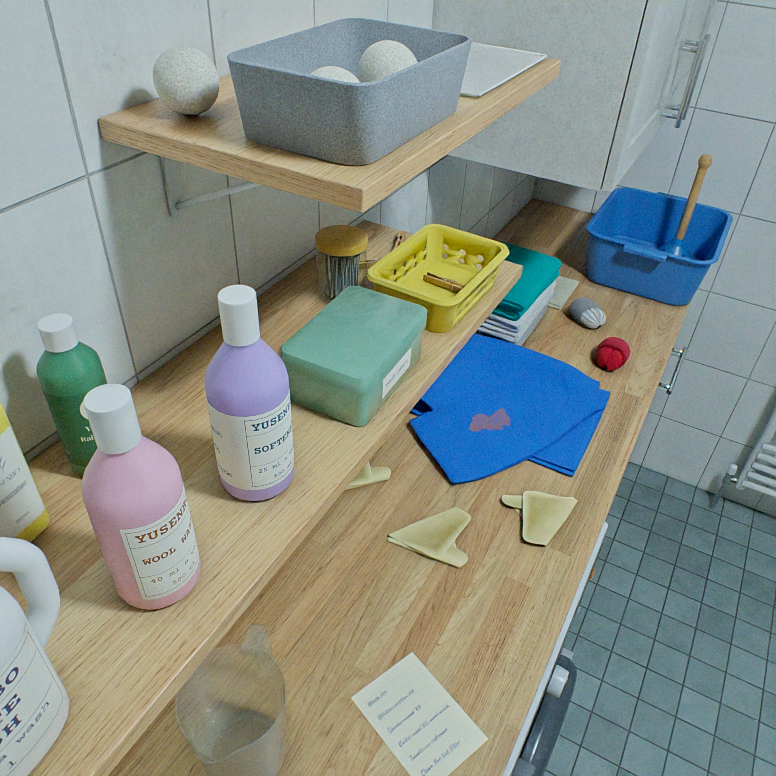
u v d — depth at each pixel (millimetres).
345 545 1065
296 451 745
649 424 2381
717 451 2304
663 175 1908
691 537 2247
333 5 912
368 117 547
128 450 494
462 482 1175
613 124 1115
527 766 936
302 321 941
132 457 499
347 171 568
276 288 1006
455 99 683
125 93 667
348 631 950
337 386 750
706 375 2173
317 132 568
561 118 1151
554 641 951
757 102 1701
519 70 820
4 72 555
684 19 1270
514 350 1396
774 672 1884
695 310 2075
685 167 1868
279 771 804
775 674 1880
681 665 1891
